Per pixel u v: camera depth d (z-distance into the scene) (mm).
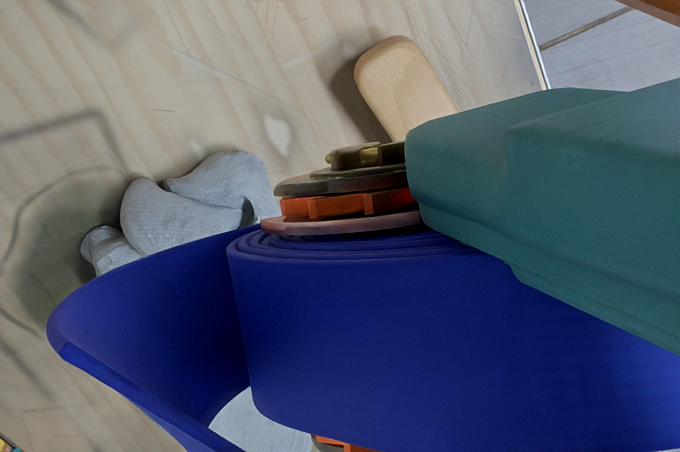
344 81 408
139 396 69
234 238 130
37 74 392
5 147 407
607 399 85
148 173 420
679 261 53
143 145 413
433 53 406
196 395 108
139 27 386
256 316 105
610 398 85
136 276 110
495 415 87
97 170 417
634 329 61
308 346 97
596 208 59
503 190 71
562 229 64
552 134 63
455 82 413
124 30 386
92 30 385
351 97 412
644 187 54
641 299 59
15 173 413
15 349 460
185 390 105
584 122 64
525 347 84
